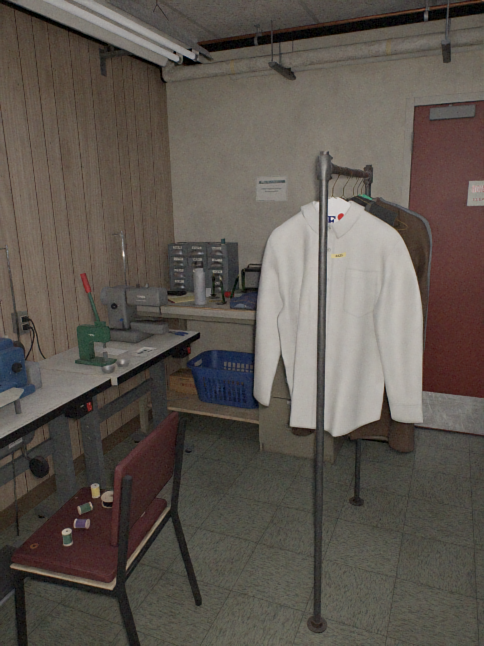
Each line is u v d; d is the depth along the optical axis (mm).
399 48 2669
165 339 2868
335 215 1598
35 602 1991
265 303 1742
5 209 2315
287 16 2683
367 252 1574
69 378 2278
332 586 2036
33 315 2519
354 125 3082
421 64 2870
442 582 2044
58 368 2416
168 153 3578
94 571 1525
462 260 3034
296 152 3254
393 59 2865
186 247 3471
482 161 2871
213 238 3623
